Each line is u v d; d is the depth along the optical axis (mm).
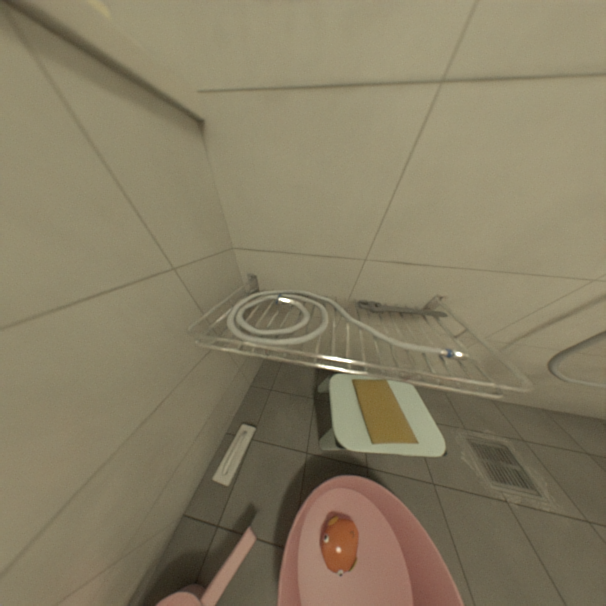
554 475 507
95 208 145
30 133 108
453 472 502
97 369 172
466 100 170
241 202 286
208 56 178
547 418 652
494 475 502
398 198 242
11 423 127
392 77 167
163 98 174
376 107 183
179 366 284
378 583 345
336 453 528
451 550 385
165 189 197
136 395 221
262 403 652
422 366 603
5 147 102
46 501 157
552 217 226
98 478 198
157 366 242
